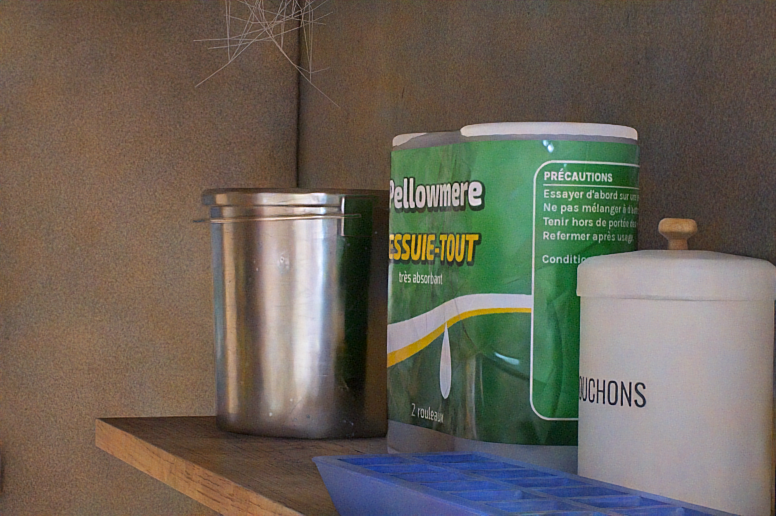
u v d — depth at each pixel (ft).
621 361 3.146
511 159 3.603
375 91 6.235
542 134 3.588
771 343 3.207
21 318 6.653
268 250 4.469
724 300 3.103
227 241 4.552
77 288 6.724
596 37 4.680
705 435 3.105
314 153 6.858
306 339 4.457
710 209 4.136
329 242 4.446
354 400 4.486
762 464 3.174
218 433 4.576
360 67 6.382
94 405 6.753
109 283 6.767
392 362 4.058
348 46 6.506
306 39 6.967
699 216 4.181
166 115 6.835
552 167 3.582
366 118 6.317
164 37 6.828
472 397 3.666
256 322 4.495
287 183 7.008
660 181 4.355
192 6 6.865
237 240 4.521
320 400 4.466
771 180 3.899
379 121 6.194
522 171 3.594
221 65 6.909
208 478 3.819
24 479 6.664
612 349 3.159
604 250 3.613
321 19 6.798
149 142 6.813
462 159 3.713
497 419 3.618
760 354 3.161
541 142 3.584
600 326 3.184
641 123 4.448
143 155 6.806
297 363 4.463
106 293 6.763
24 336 6.657
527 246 3.591
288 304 4.459
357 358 4.483
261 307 4.485
